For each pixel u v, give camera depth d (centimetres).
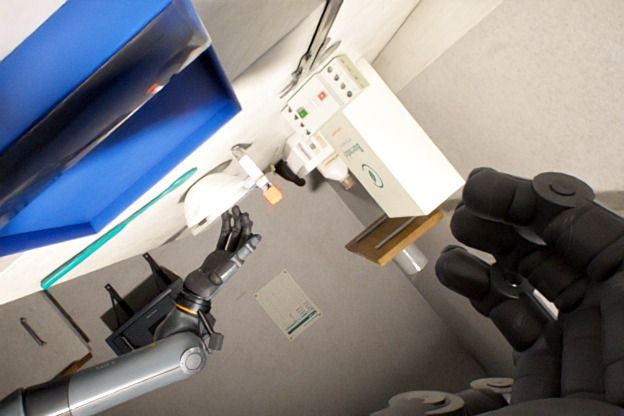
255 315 215.1
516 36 49.3
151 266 207.0
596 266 11.2
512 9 47.3
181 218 74.7
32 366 199.4
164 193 42.5
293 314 214.9
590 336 11.7
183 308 74.6
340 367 216.2
